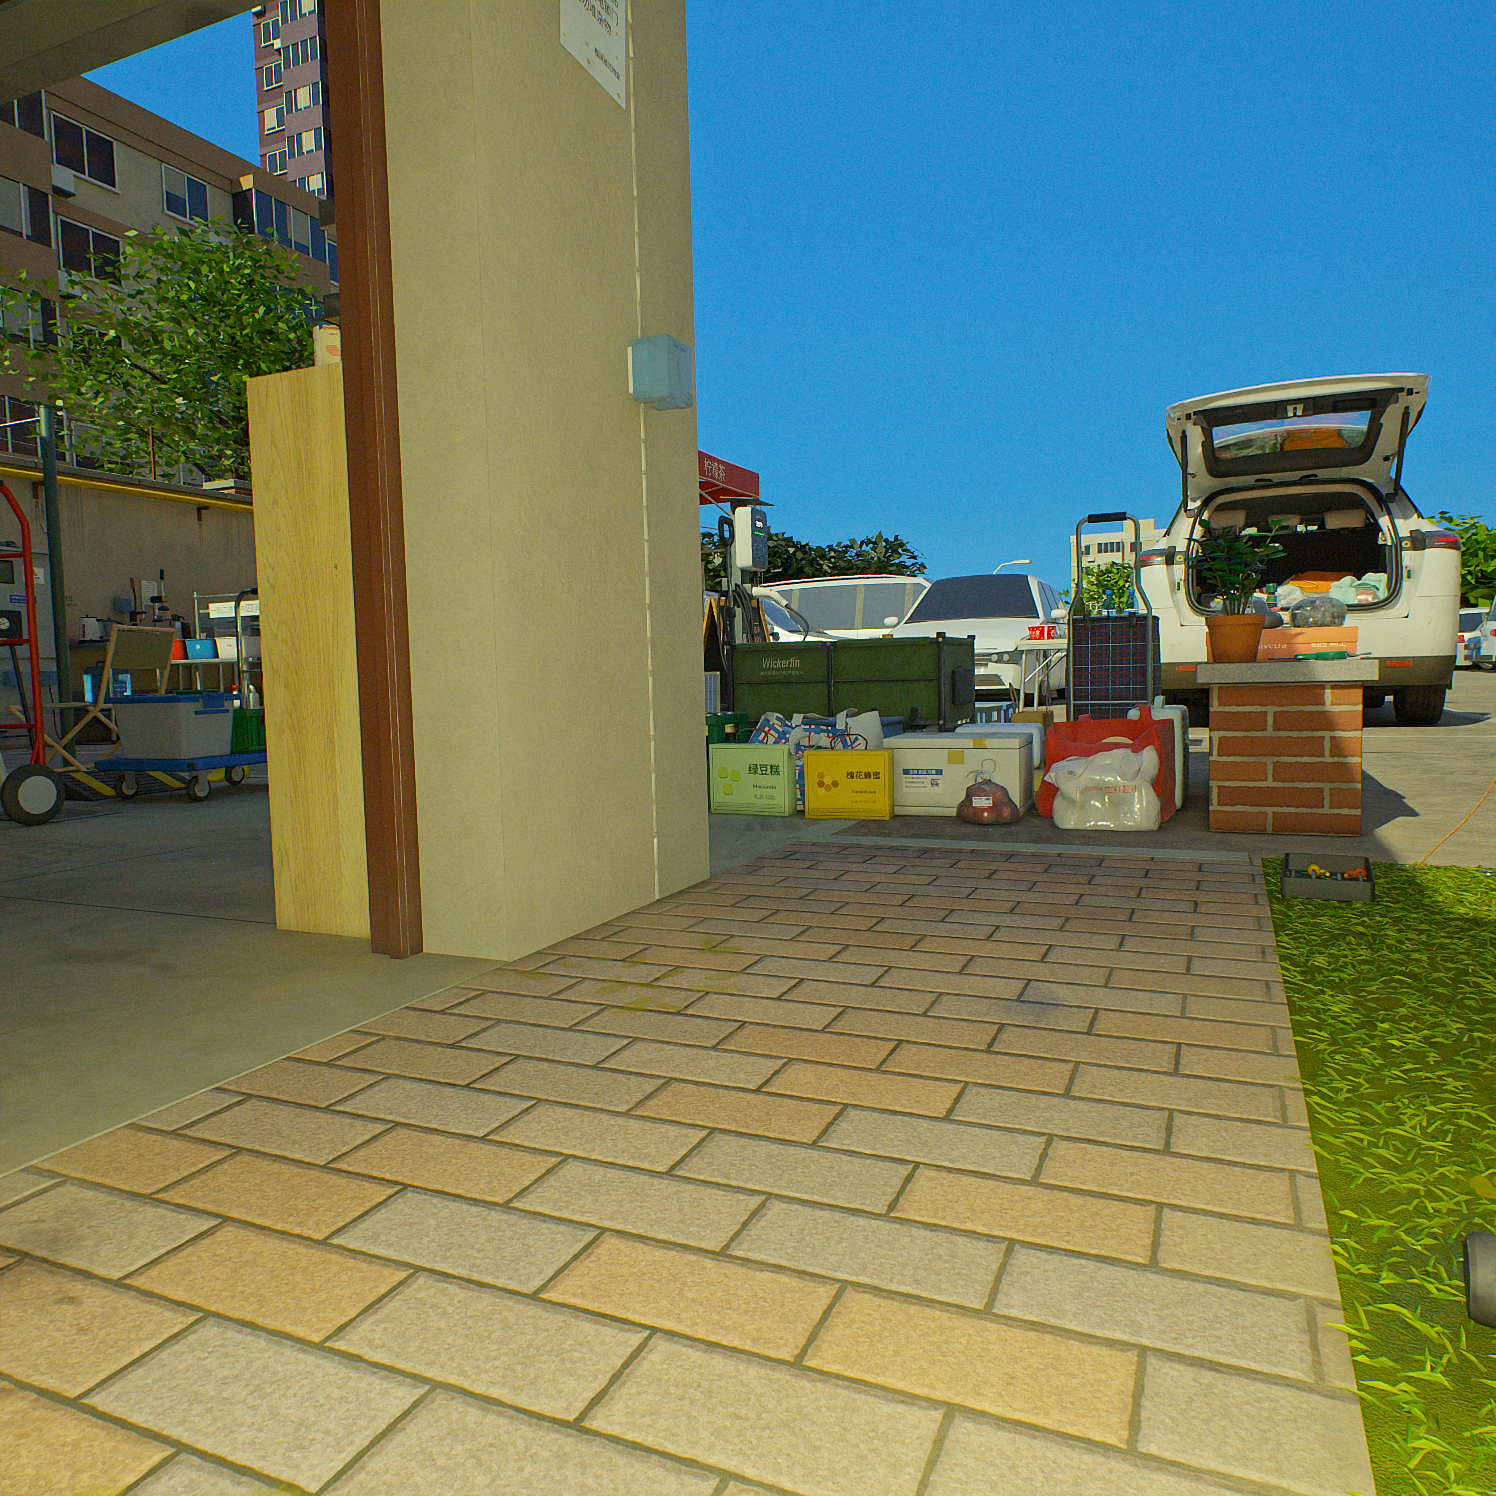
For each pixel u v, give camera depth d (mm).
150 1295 773
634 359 1968
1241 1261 781
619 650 1951
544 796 1738
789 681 4037
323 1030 1344
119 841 3047
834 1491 572
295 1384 671
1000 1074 1150
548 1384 665
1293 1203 862
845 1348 693
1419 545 6209
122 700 4100
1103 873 2235
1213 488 7074
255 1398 659
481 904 1666
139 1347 712
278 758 1875
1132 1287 752
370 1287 776
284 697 1858
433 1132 1039
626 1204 888
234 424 13705
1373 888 1893
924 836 2786
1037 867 2320
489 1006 1435
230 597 10212
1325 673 2580
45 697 8321
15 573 8093
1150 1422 618
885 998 1425
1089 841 2642
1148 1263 782
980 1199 882
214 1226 869
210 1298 767
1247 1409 627
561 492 1778
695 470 2228
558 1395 654
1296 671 2605
